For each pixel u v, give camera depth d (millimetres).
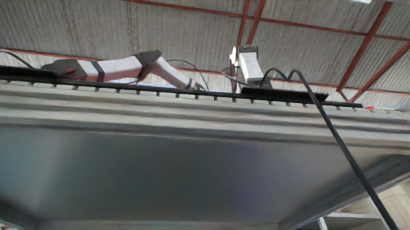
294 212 892
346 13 2869
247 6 2629
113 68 586
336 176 585
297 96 405
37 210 803
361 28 3006
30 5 2603
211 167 526
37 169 521
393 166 496
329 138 343
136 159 487
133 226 964
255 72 598
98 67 547
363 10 2856
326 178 596
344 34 3041
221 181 601
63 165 506
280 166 528
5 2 2580
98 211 836
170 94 349
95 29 2811
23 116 290
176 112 333
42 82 352
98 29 2802
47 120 294
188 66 3190
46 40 2860
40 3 2605
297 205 809
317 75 3395
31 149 443
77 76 485
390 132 380
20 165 501
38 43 2864
